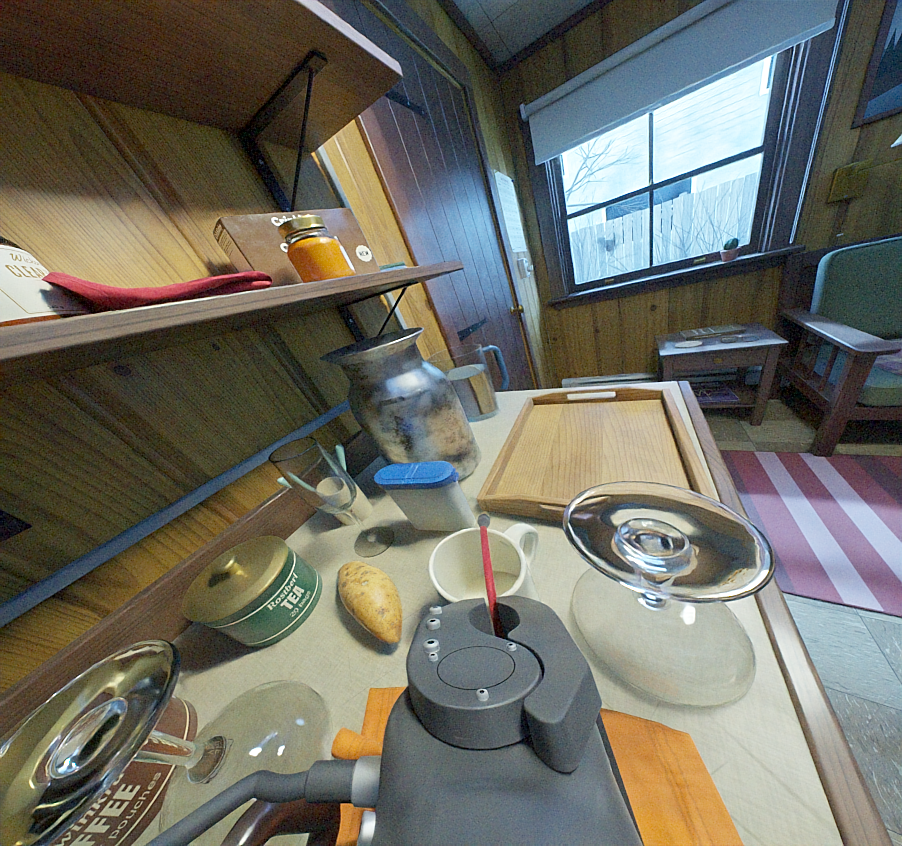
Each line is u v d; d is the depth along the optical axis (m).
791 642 0.209
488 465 0.502
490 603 0.188
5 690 0.267
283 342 0.494
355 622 0.309
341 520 0.450
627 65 1.223
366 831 0.071
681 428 0.413
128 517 0.336
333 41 0.339
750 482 1.193
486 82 1.295
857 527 0.940
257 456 0.440
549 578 0.297
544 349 2.023
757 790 0.161
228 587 0.297
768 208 1.354
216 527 0.406
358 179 0.650
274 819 0.135
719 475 0.356
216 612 0.275
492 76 1.359
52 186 0.299
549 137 1.451
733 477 1.236
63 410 0.300
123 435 0.335
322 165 0.564
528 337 1.642
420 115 0.863
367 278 0.353
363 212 0.656
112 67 0.298
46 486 0.290
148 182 0.360
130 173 0.347
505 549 0.277
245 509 0.438
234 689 0.281
